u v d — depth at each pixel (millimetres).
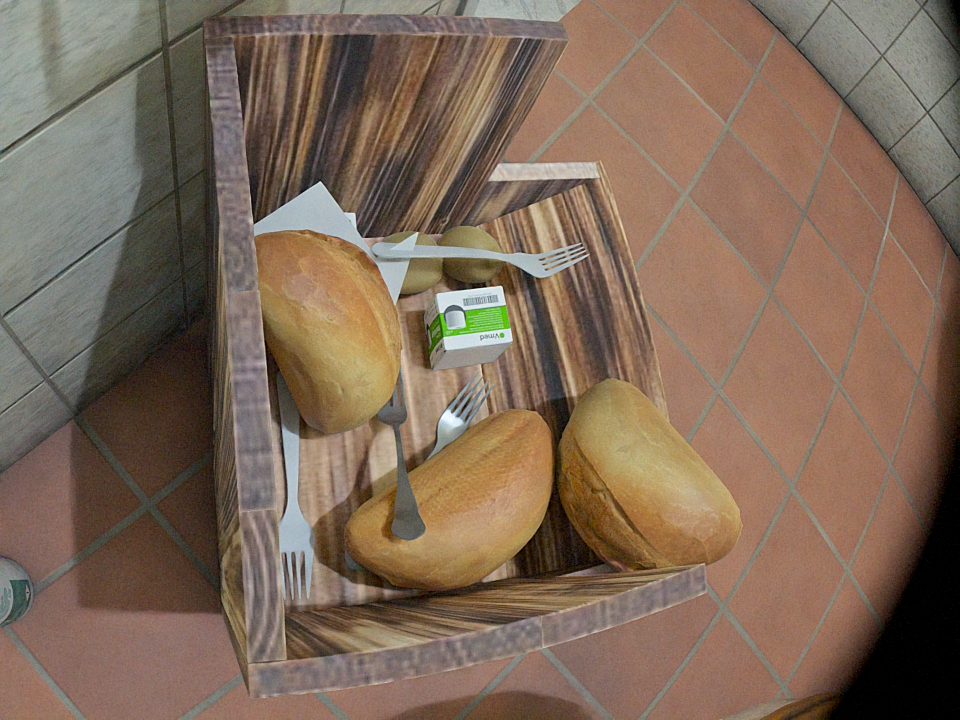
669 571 231
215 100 321
